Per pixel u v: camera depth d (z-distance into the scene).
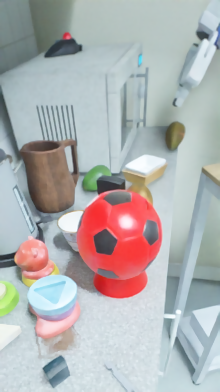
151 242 0.465
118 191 0.471
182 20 1.006
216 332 1.032
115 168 0.911
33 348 0.503
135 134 1.117
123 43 1.006
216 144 1.260
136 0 0.995
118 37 1.068
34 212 0.820
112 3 1.011
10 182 0.567
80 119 0.826
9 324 0.544
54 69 0.798
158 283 0.589
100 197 0.471
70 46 0.922
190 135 1.254
